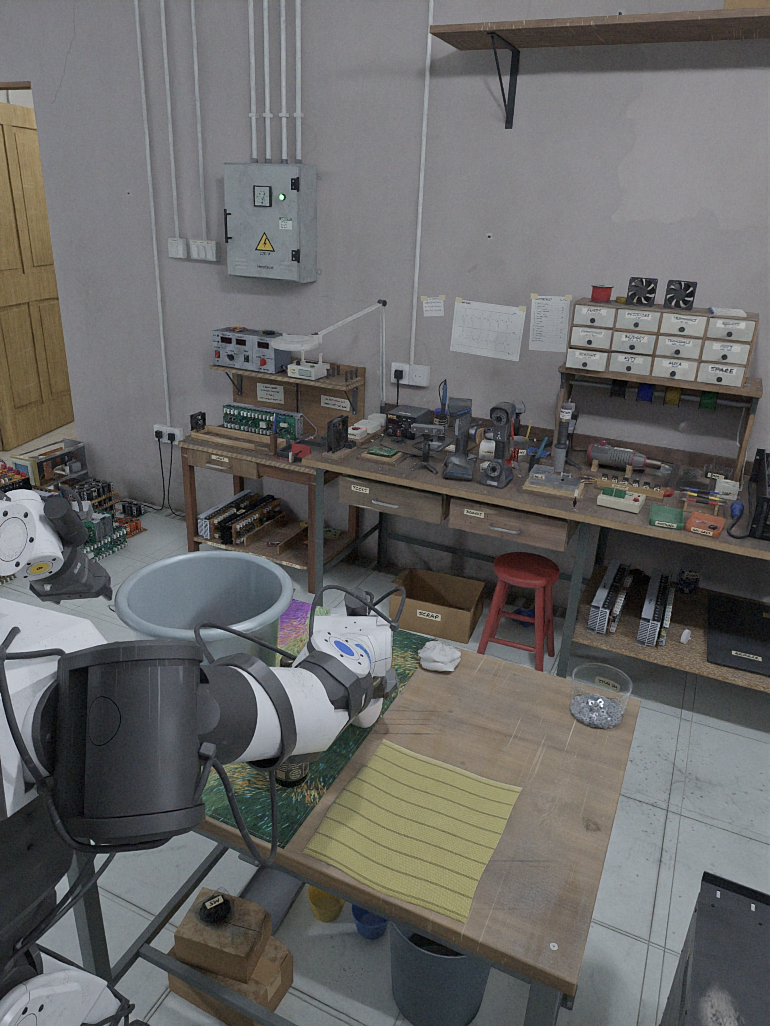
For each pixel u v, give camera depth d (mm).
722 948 1333
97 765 561
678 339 2559
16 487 3784
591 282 2873
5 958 718
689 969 1318
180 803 564
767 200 2538
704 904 1413
